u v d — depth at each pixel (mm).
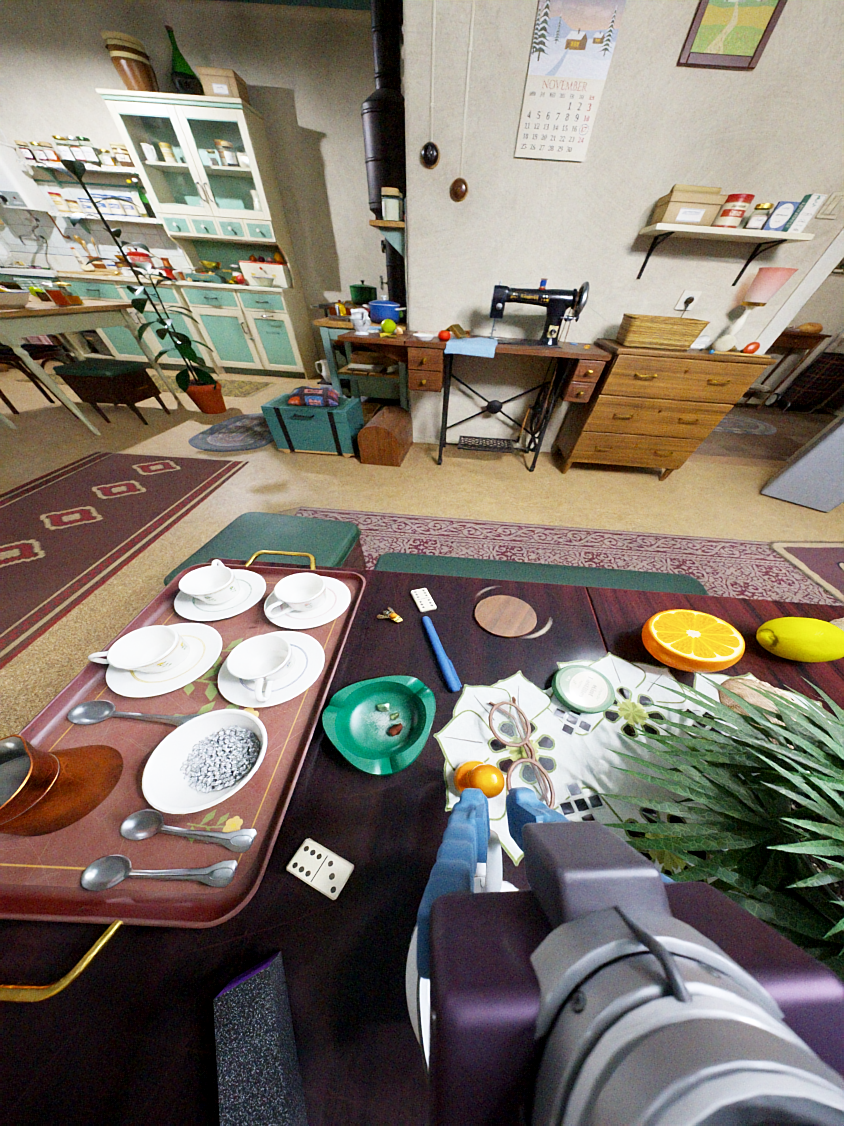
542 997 74
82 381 2027
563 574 777
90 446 1988
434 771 315
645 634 405
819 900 199
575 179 1275
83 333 3265
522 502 1760
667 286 1525
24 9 2043
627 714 367
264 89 2228
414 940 193
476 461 2131
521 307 1630
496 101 1140
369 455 1951
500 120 1172
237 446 2093
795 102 1103
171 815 276
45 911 224
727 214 1246
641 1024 63
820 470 1744
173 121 2203
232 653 340
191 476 1769
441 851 156
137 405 2586
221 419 2454
